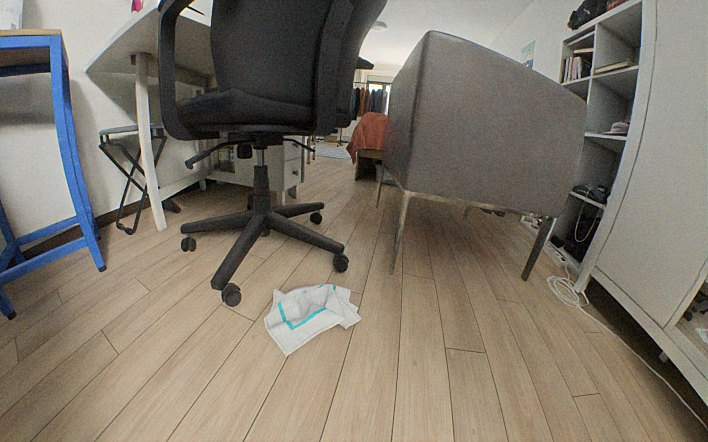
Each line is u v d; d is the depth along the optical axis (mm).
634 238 386
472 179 540
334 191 1510
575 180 893
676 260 212
